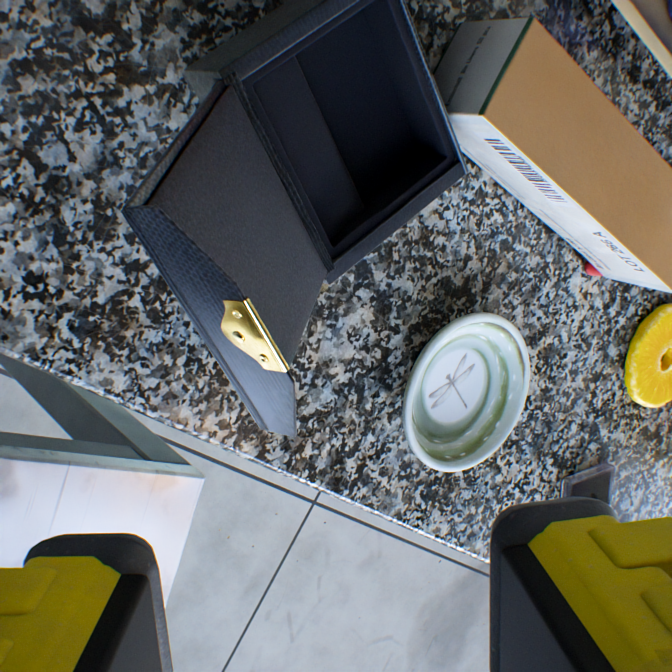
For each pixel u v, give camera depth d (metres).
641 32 0.518
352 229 0.420
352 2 0.383
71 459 0.419
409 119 0.444
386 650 1.844
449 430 0.525
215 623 1.565
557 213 0.498
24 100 0.350
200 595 1.530
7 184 0.354
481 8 0.468
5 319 0.368
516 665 0.087
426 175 0.435
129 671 0.080
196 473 0.459
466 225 0.503
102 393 0.402
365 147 0.436
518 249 0.532
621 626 0.073
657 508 0.698
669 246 0.517
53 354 0.383
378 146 0.440
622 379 0.627
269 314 0.348
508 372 0.534
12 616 0.079
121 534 0.091
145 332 0.406
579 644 0.073
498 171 0.481
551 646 0.076
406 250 0.482
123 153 0.378
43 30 0.347
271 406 0.320
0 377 1.233
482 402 0.535
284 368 0.295
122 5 0.362
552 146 0.445
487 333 0.517
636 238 0.499
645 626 0.073
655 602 0.075
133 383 0.409
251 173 0.356
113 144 0.375
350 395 0.486
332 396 0.479
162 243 0.284
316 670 1.741
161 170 0.305
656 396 0.639
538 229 0.537
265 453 0.463
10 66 0.344
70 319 0.384
